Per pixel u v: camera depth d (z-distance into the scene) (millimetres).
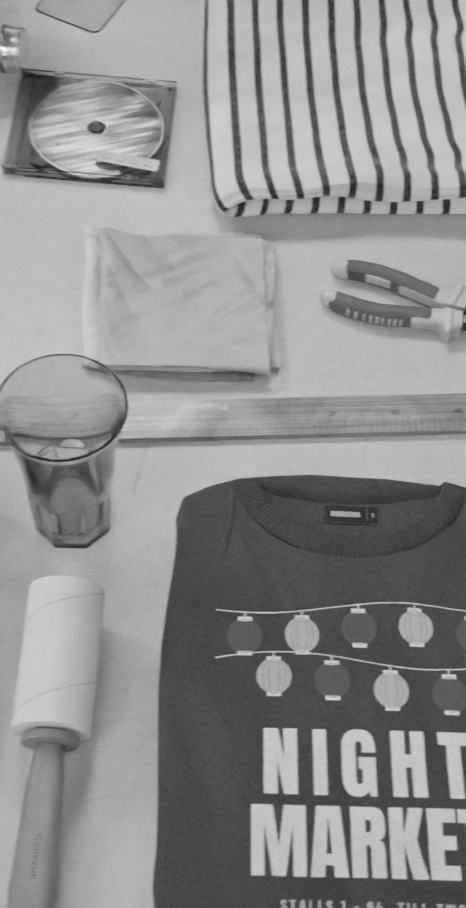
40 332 1142
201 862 889
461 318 1144
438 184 1203
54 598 938
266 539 1022
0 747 943
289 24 1326
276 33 1319
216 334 1131
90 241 1175
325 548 1016
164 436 1082
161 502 1055
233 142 1229
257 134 1241
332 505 1048
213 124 1249
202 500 1040
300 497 1051
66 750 929
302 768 923
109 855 905
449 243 1213
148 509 1051
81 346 1136
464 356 1144
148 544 1034
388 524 1041
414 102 1279
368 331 1155
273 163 1223
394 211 1215
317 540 1020
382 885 884
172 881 883
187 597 992
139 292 1153
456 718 946
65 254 1190
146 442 1085
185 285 1159
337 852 895
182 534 1022
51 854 880
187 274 1166
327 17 1330
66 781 931
